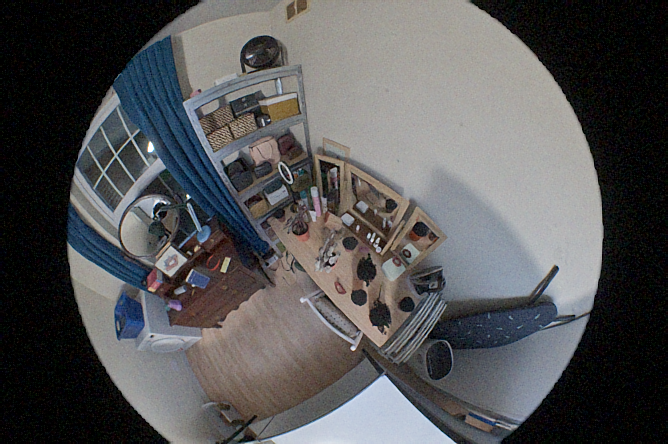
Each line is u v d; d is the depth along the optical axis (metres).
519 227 0.281
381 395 0.473
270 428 0.516
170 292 0.763
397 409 0.400
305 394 0.948
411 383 0.951
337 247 1.036
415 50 0.199
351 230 1.083
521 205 0.248
